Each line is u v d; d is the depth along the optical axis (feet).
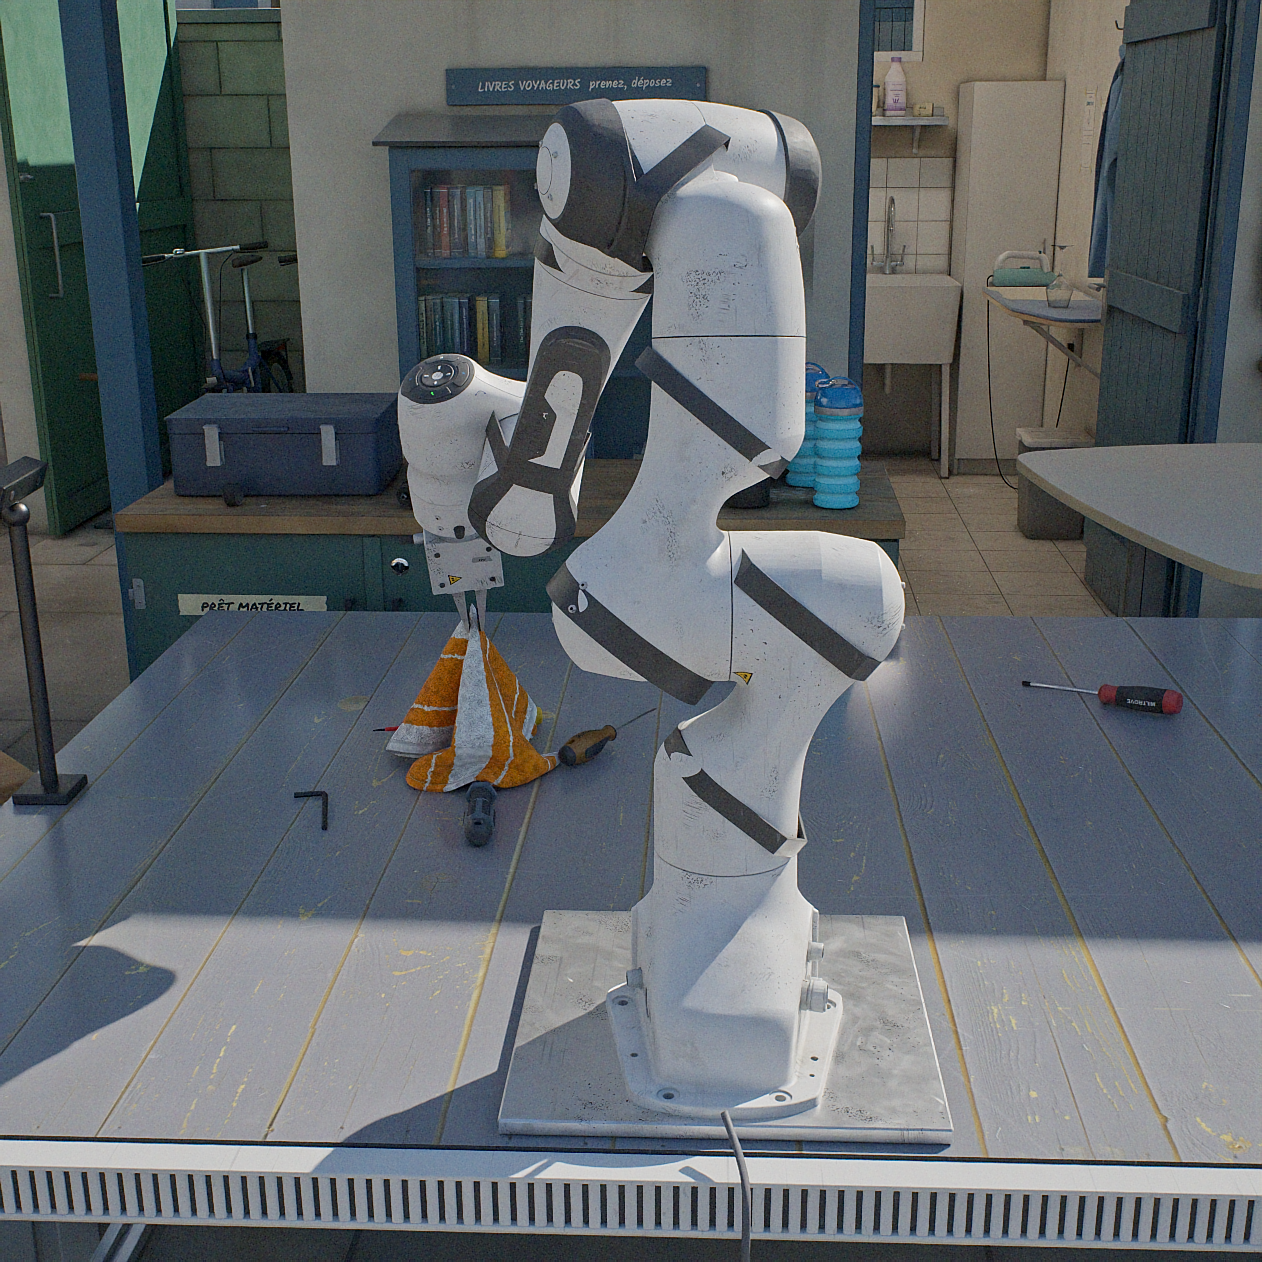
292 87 13.930
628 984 4.088
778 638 3.722
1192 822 5.404
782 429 3.685
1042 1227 3.601
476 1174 3.623
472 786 5.503
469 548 5.380
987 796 5.624
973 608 17.391
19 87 19.194
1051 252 22.923
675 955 3.883
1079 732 6.211
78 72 9.435
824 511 8.174
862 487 8.713
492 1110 3.842
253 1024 4.218
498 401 4.905
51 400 20.194
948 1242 3.768
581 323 4.393
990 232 22.895
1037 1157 3.654
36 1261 6.738
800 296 3.705
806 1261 7.395
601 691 6.697
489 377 4.927
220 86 24.893
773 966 3.855
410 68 13.820
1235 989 4.359
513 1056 3.988
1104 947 4.586
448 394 4.835
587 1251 7.470
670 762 3.917
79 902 4.892
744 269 3.599
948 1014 4.245
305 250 14.339
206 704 6.574
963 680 6.802
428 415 4.854
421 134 13.254
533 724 6.028
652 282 4.400
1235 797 5.602
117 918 4.791
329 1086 3.943
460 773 5.706
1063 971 4.457
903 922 4.647
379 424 8.501
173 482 8.590
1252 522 10.337
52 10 20.205
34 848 5.263
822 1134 3.704
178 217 24.591
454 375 4.877
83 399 21.310
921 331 23.085
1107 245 18.048
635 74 13.669
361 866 5.119
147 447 10.128
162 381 24.176
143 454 10.100
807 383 8.519
